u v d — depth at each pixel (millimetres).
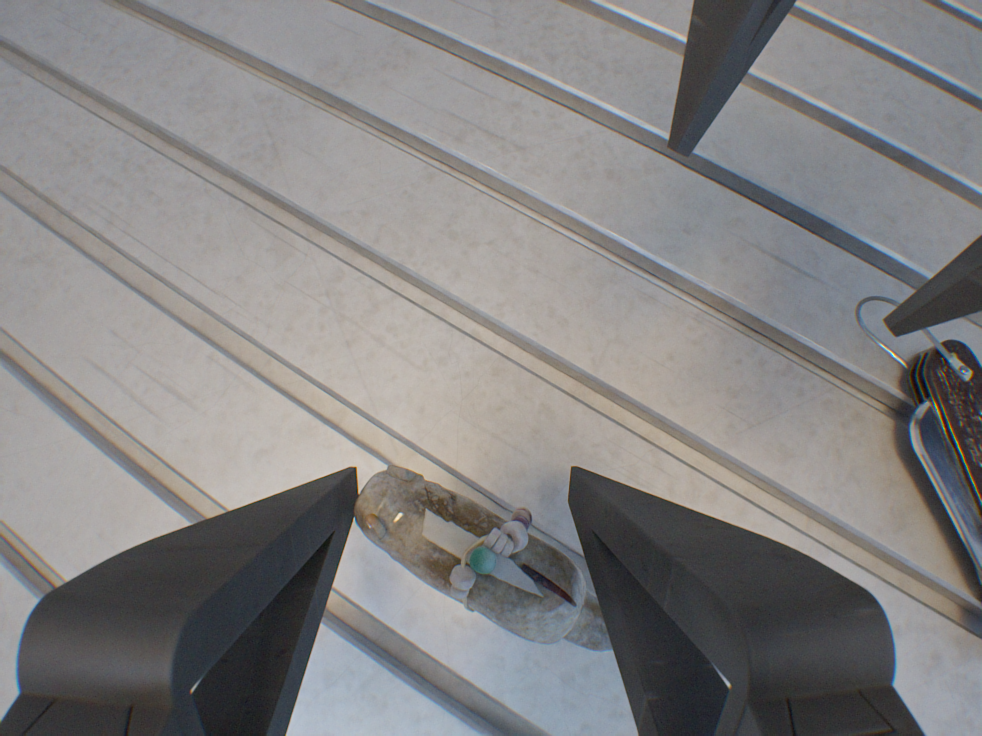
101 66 263
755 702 66
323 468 202
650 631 107
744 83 260
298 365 214
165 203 237
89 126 252
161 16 279
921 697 174
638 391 208
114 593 70
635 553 101
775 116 244
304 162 242
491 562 112
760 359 211
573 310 218
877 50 261
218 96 254
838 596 71
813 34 259
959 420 185
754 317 218
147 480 205
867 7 264
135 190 240
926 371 192
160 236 233
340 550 129
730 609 70
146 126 258
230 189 253
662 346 213
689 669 101
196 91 256
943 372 190
